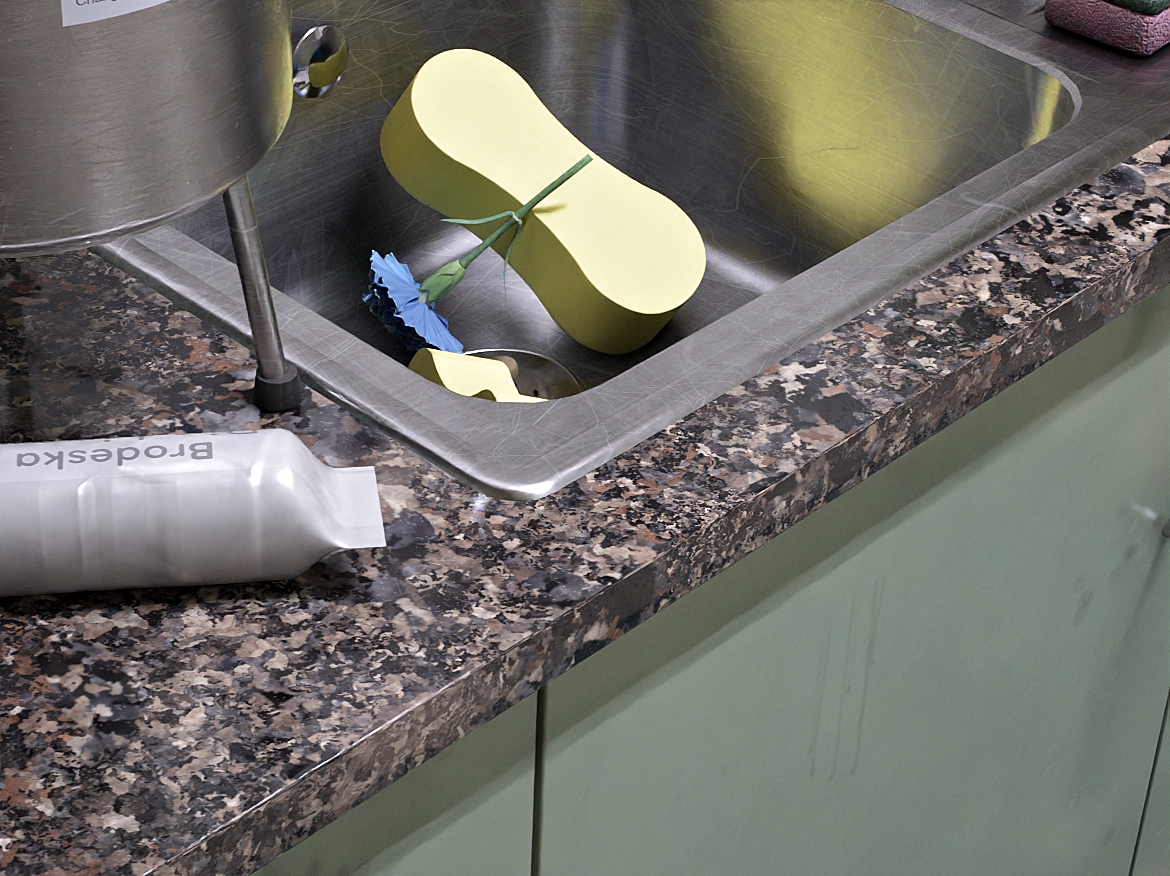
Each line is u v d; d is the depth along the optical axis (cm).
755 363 111.4
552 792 106.4
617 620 100.8
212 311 112.9
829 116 146.1
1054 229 122.0
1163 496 139.2
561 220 143.7
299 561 96.8
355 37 144.1
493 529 101.9
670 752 112.1
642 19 153.5
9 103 91.2
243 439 97.0
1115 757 150.4
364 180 148.9
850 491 113.8
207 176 97.3
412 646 96.1
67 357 110.3
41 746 91.0
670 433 107.6
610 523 102.5
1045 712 140.1
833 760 123.9
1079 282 118.3
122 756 90.7
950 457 119.3
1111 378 128.2
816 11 144.2
